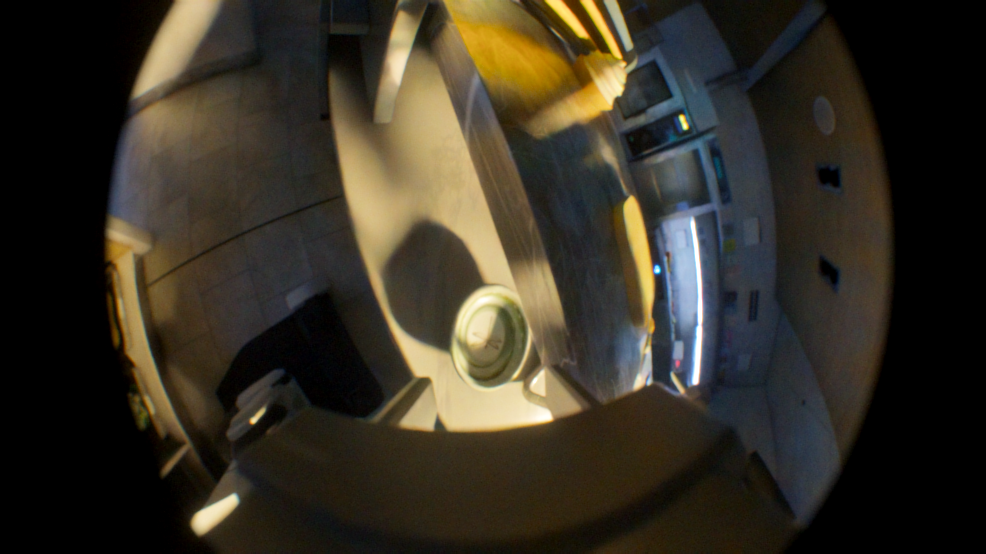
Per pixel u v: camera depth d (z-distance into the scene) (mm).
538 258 94
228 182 374
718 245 1520
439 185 193
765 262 1132
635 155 1598
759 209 1103
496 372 186
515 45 116
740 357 1458
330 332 545
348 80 133
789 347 716
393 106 148
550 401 82
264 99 466
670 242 2063
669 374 1812
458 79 91
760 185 1035
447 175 200
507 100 92
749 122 934
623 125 1540
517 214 94
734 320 1413
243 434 92
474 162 104
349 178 135
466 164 219
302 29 542
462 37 79
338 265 741
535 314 107
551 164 108
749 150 1035
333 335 550
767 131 751
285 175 586
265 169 512
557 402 71
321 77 121
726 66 886
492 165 95
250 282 443
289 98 569
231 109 334
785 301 829
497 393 196
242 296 408
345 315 728
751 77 630
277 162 554
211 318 280
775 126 610
